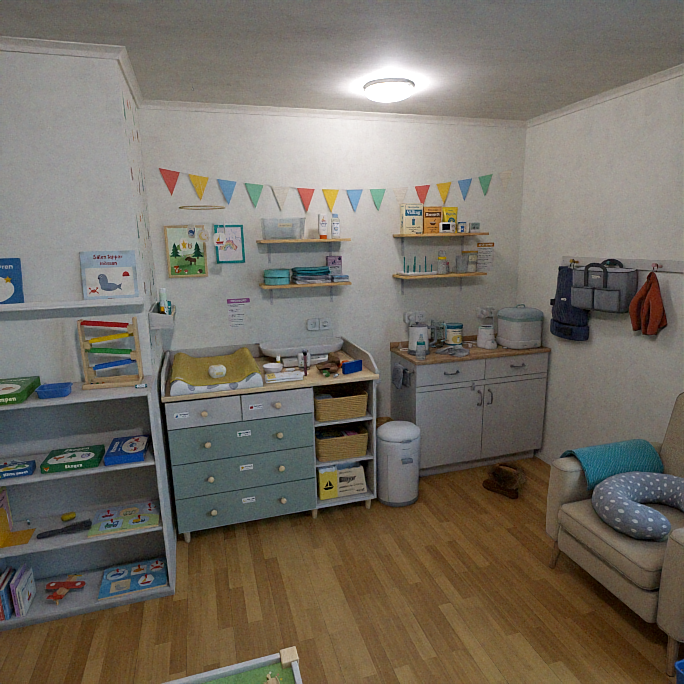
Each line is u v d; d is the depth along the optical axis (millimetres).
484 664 1925
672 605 1781
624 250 2807
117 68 2045
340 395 3196
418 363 3149
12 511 2274
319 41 1995
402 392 3425
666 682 1832
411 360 3215
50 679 1900
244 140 2984
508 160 3531
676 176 2470
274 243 3169
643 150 2636
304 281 3078
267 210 3112
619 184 2801
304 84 2544
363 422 3071
